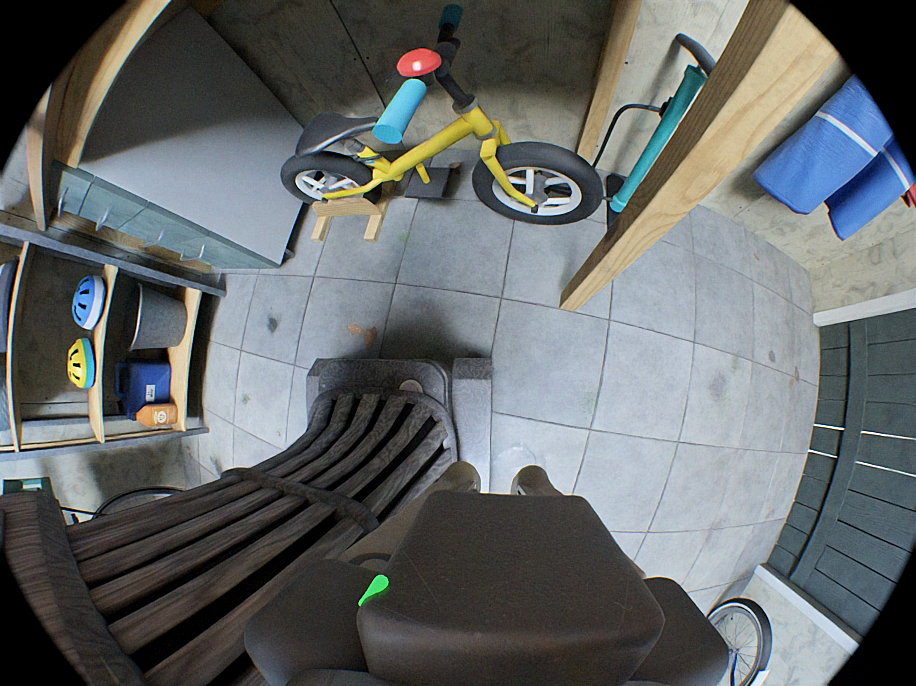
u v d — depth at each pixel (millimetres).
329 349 778
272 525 206
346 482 297
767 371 560
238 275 867
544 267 698
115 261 356
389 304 756
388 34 307
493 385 704
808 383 505
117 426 536
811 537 283
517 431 689
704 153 115
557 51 310
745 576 493
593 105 405
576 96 429
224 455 844
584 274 464
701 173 136
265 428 808
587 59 306
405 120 220
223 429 847
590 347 671
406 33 307
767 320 565
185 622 58
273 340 816
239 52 241
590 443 660
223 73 246
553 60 339
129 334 561
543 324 692
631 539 619
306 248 814
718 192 514
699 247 622
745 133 73
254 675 53
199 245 529
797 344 527
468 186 740
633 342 653
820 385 465
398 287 754
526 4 202
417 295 744
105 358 478
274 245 708
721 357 602
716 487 578
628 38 192
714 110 78
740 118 65
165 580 68
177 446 871
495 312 711
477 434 573
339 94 502
